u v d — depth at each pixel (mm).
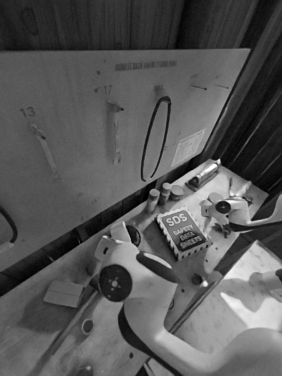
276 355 224
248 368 229
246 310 875
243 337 265
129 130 619
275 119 1753
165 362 295
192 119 895
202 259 974
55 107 397
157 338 322
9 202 472
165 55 517
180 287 861
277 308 898
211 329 805
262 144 1945
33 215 563
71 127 456
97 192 728
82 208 727
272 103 1712
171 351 300
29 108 363
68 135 465
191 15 558
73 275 841
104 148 590
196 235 1014
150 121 612
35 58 319
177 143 954
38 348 656
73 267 866
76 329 706
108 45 484
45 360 637
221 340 781
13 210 497
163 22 553
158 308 329
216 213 829
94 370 634
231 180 1455
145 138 717
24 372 611
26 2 334
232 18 763
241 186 1452
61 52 340
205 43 746
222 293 917
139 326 324
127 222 969
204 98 842
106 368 641
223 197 1336
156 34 562
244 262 1051
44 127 409
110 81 449
